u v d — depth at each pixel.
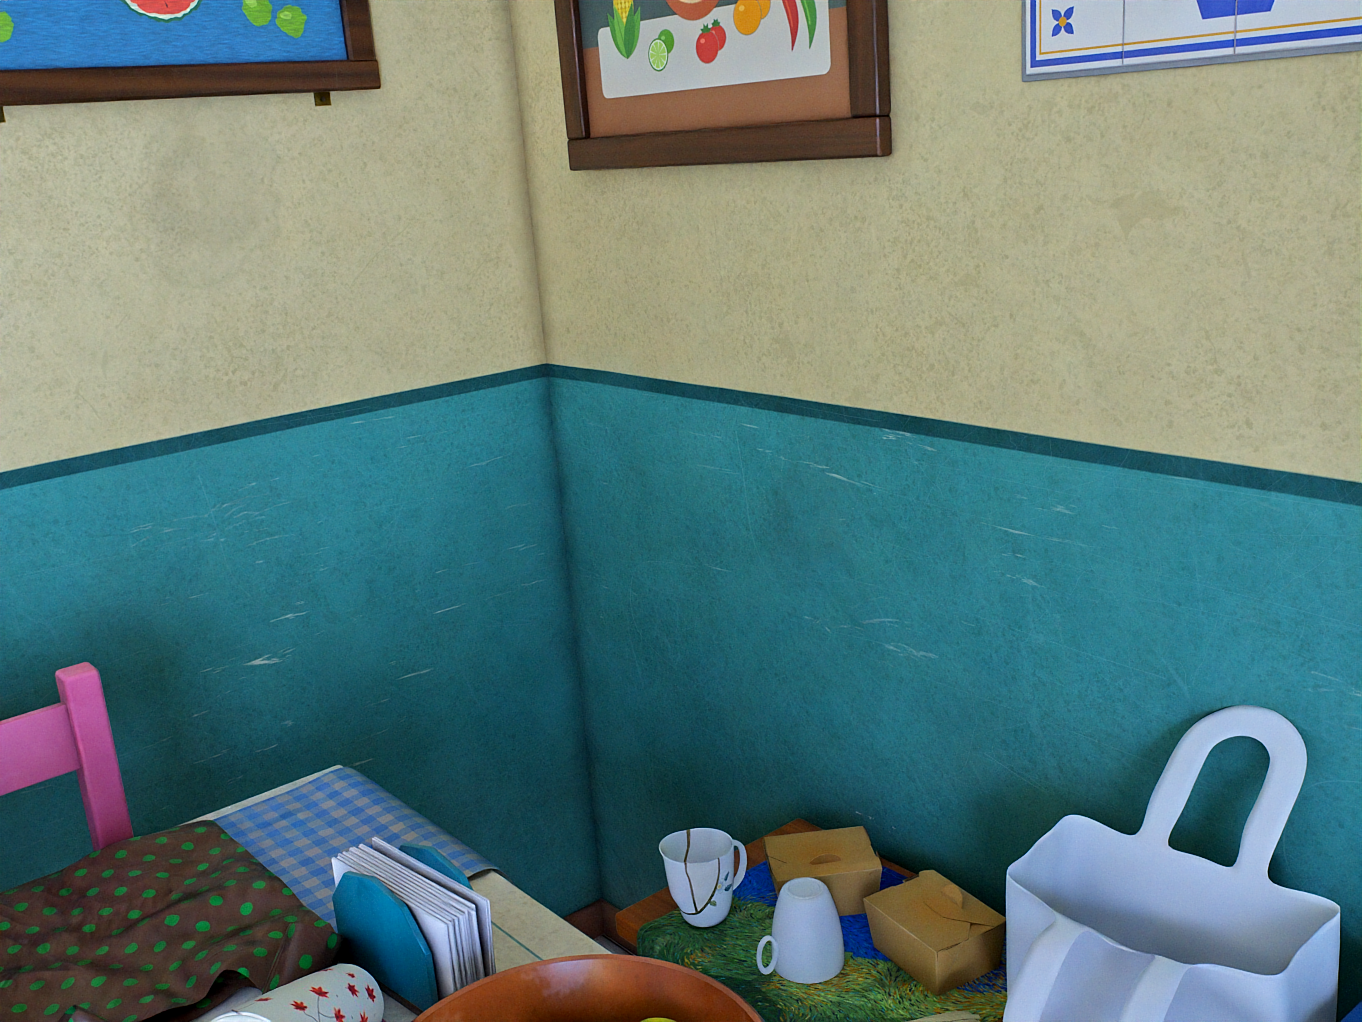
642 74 1.769
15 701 1.700
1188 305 1.260
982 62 1.373
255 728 1.917
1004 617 1.524
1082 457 1.392
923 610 1.620
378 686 2.036
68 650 1.731
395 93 1.893
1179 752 1.330
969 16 1.372
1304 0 1.110
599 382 2.033
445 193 1.970
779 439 1.748
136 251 1.703
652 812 2.205
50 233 1.635
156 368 1.743
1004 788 1.586
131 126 1.674
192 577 1.821
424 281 1.972
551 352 2.116
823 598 1.755
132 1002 1.041
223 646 1.866
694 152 1.706
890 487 1.614
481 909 1.005
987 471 1.493
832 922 1.508
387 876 1.047
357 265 1.900
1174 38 1.203
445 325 2.006
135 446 1.743
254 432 1.843
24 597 1.686
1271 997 1.090
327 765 2.002
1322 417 1.187
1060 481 1.420
